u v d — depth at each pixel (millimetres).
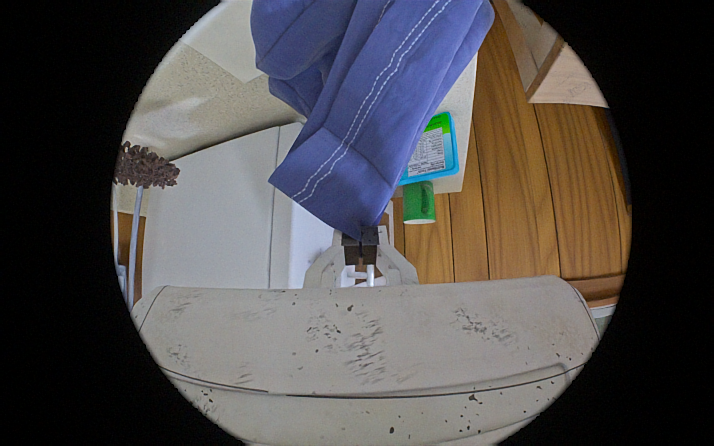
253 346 72
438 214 721
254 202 265
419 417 60
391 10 102
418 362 70
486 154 699
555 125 637
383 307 84
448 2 101
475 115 729
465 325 79
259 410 59
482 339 75
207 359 67
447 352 72
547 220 611
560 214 601
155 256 330
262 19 126
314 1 116
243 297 86
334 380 66
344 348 73
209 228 287
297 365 68
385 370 68
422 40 106
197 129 291
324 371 67
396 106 114
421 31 105
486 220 670
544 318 80
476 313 83
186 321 76
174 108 239
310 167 118
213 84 211
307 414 60
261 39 139
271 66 159
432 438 55
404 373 68
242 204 271
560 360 67
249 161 279
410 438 55
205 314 79
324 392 63
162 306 79
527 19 246
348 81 115
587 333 73
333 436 56
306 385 64
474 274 658
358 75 113
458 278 671
